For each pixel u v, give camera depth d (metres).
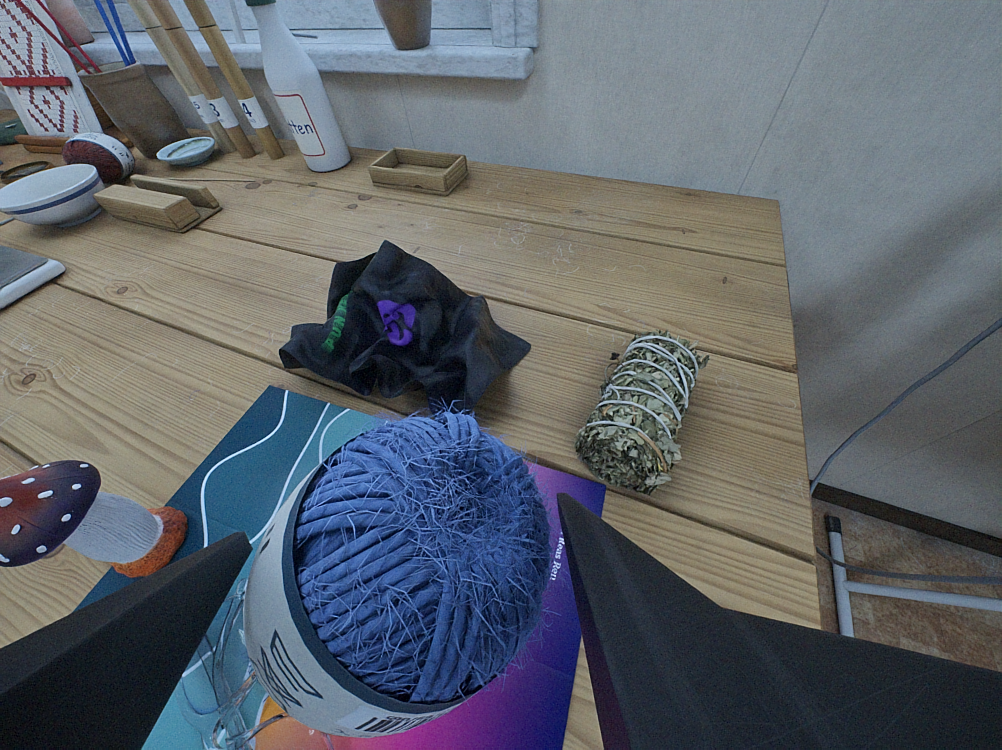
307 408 0.287
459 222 0.452
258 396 0.299
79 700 0.053
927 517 0.823
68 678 0.052
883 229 0.444
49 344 0.354
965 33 0.309
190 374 0.318
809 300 0.549
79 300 0.397
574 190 0.488
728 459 0.243
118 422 0.290
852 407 0.673
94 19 0.775
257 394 0.300
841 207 0.444
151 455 0.269
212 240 0.460
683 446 0.251
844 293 0.521
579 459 0.234
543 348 0.314
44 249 0.473
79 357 0.340
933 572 0.812
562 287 0.364
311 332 0.277
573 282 0.367
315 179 0.556
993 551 0.813
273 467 0.257
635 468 0.205
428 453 0.074
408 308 0.295
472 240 0.425
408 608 0.062
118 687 0.058
